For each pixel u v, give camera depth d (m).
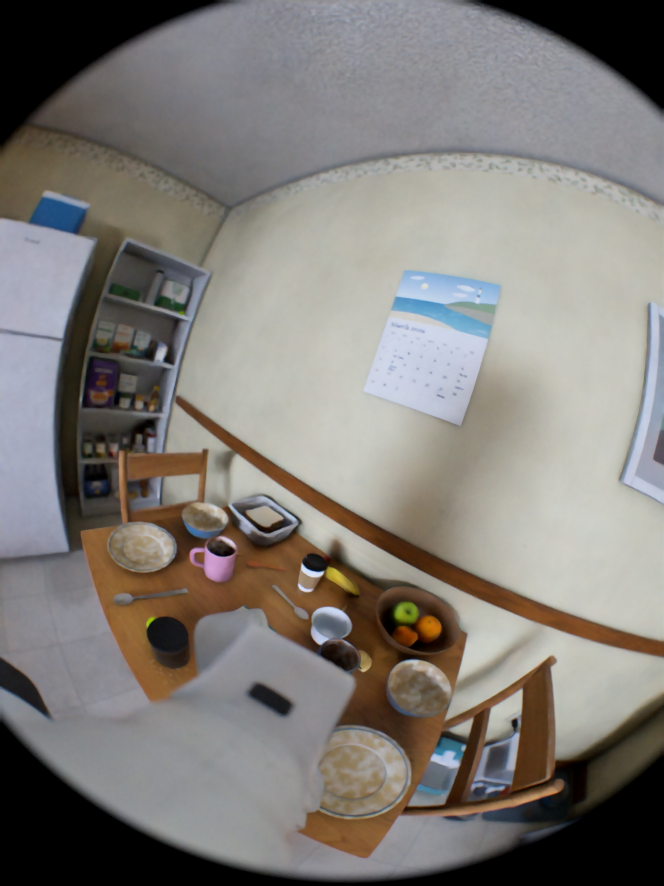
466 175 0.551
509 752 0.253
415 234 0.667
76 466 1.121
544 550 0.480
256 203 1.169
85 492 1.098
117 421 1.340
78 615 0.500
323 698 0.074
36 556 0.540
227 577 0.520
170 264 1.160
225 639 0.124
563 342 0.470
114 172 0.517
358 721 0.261
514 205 0.487
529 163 0.413
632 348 0.358
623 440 0.385
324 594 0.609
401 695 0.330
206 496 1.196
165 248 1.153
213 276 1.305
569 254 0.426
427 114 0.395
